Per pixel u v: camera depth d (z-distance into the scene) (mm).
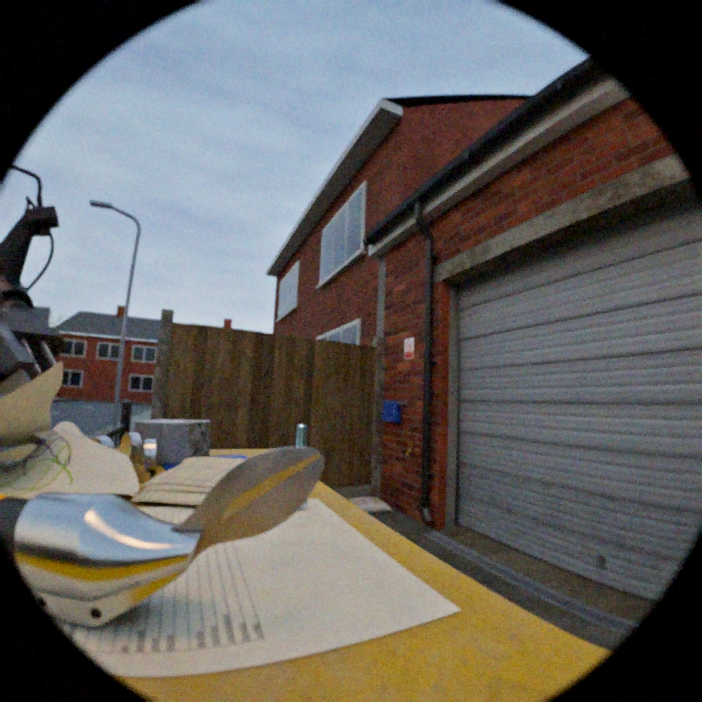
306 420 3255
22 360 309
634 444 1661
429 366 2861
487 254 2449
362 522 286
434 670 116
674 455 1468
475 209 2587
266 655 121
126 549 121
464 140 4938
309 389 3293
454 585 183
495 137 2135
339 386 3434
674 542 1390
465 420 2851
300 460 148
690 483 1375
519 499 2313
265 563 201
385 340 3684
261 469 145
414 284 3280
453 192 2659
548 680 103
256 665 115
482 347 2724
